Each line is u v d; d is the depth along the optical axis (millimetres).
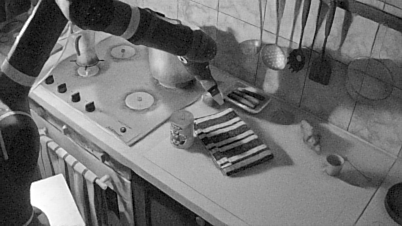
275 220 1266
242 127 1525
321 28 1462
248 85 1779
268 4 1552
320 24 1457
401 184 1369
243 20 1655
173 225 1518
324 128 1599
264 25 1606
